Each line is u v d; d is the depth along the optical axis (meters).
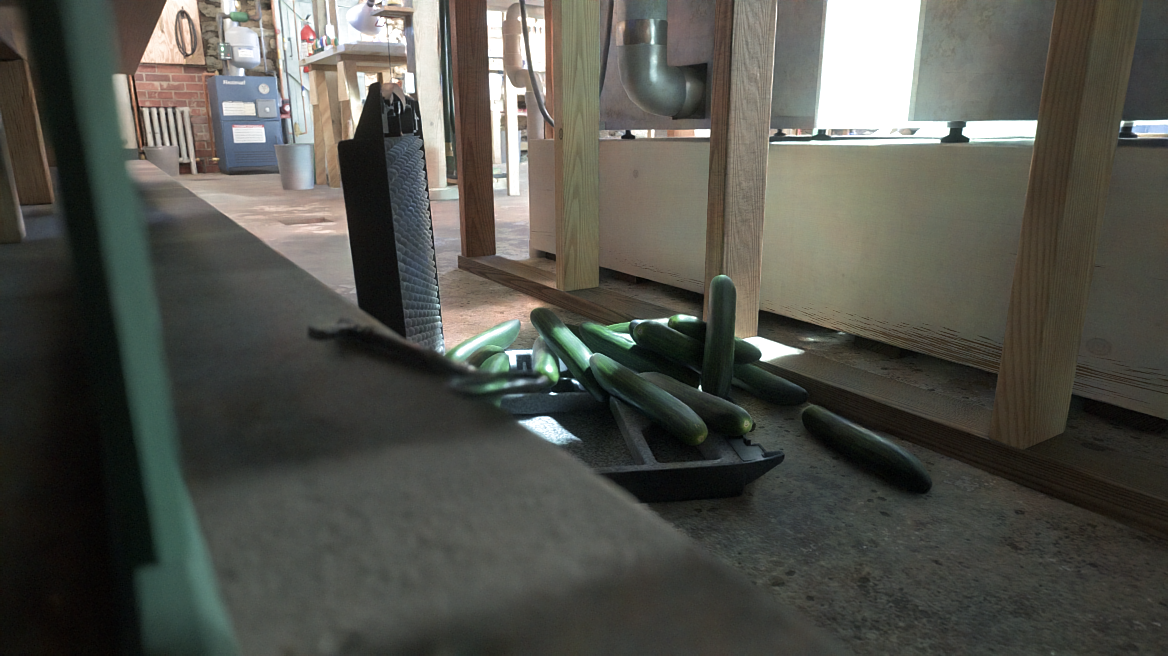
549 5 2.011
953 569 0.628
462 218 1.948
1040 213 0.719
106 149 0.088
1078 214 0.719
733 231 1.118
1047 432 0.788
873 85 1.381
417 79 3.863
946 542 0.668
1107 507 0.705
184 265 0.450
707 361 0.905
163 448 0.109
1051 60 0.691
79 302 0.095
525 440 0.192
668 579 0.132
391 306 0.652
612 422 0.915
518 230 2.778
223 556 0.141
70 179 0.087
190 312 0.332
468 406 0.216
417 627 0.120
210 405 0.219
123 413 0.103
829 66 1.308
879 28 1.355
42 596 0.129
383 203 0.628
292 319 0.318
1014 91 1.012
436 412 0.212
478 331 1.384
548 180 1.994
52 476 0.174
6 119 0.811
